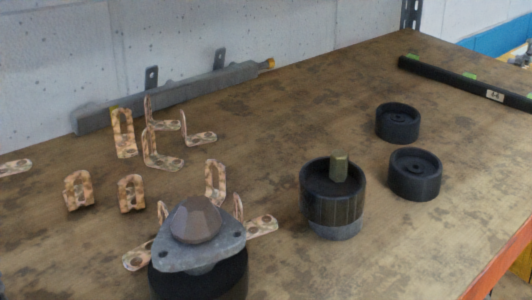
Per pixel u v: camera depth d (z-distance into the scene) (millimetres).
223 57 757
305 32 921
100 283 407
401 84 827
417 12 1100
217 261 381
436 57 959
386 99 770
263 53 856
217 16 762
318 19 938
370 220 507
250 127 656
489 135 694
